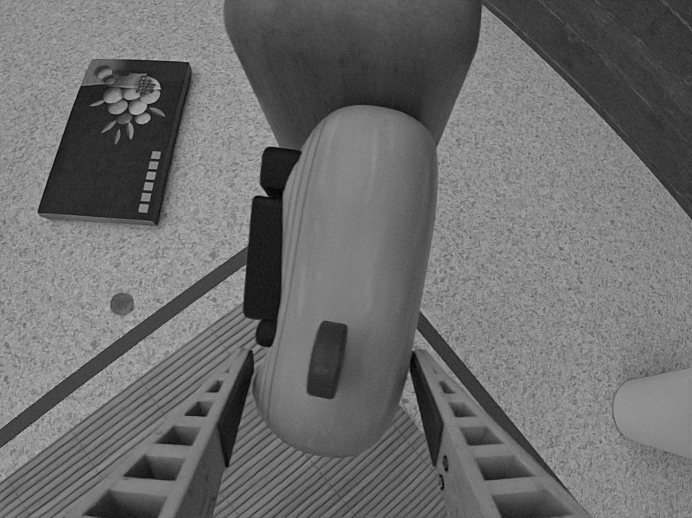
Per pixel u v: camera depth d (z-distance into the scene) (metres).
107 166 0.315
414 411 0.305
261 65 0.102
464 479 0.069
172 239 0.321
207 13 0.401
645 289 0.370
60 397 0.271
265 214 0.109
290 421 0.093
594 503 0.299
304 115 0.125
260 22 0.088
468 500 0.066
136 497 0.061
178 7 0.399
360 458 0.287
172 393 0.283
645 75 0.361
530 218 0.374
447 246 0.353
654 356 0.349
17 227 0.304
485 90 0.418
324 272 0.093
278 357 0.096
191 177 0.340
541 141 0.407
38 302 0.289
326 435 0.091
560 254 0.367
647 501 0.304
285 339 0.096
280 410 0.094
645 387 0.295
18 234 0.303
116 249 0.312
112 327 0.293
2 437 0.254
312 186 0.096
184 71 0.355
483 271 0.350
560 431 0.315
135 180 0.315
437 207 0.363
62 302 0.292
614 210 0.394
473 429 0.083
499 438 0.078
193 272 0.315
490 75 0.426
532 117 0.416
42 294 0.292
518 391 0.321
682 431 0.241
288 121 0.131
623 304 0.361
